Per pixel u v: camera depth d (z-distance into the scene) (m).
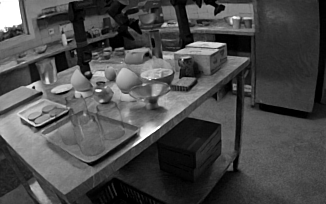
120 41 4.134
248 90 2.774
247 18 2.312
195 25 2.933
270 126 2.158
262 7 1.943
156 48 1.107
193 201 1.222
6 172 1.903
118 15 1.047
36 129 0.808
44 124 0.823
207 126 1.484
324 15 2.070
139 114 0.827
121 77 0.908
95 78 1.289
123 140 0.650
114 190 1.375
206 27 2.669
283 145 1.850
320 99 2.481
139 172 1.516
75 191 0.514
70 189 0.506
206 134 1.403
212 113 2.568
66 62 2.714
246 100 2.746
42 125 0.816
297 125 2.083
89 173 0.559
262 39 2.096
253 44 2.251
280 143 1.885
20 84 2.317
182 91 0.968
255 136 2.053
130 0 3.711
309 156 1.637
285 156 1.714
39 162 0.615
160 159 1.463
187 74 1.081
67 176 0.552
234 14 2.811
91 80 1.265
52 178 0.547
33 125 0.806
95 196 1.334
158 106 0.861
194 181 1.353
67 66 2.737
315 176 1.417
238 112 1.456
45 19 2.925
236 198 1.429
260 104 2.517
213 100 2.861
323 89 2.293
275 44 2.034
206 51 1.131
